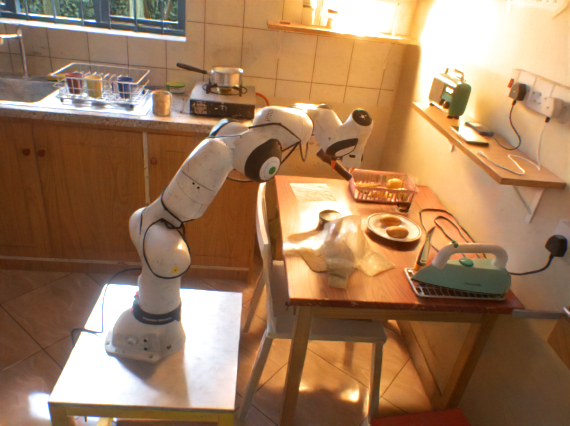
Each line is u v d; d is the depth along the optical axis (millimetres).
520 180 1178
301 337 1349
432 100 1756
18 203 2126
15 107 1890
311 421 1743
